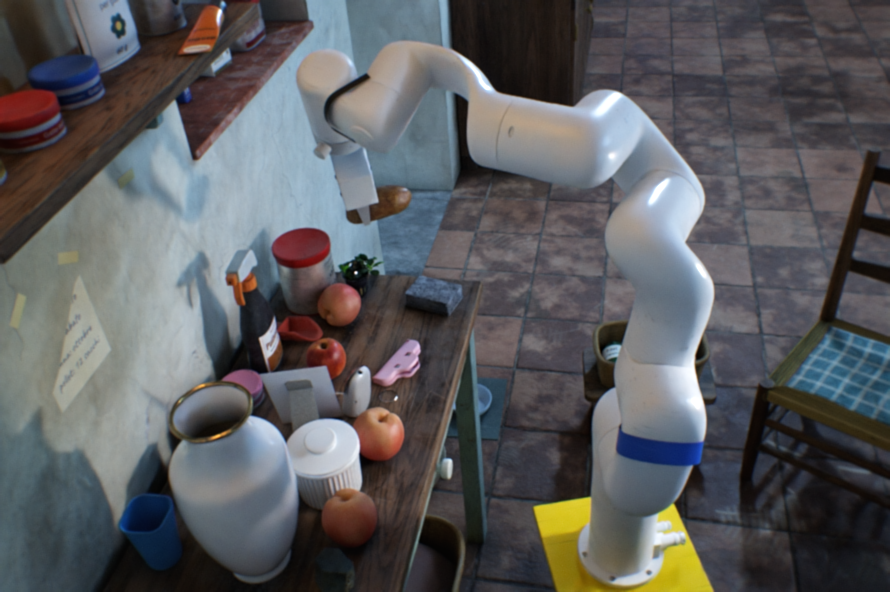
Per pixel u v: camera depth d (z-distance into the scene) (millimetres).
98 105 909
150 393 1294
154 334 1294
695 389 954
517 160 923
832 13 4716
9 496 1000
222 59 1623
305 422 1320
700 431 941
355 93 995
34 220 741
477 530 2072
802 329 2646
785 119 3762
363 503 1167
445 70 1009
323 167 1968
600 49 4558
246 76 1597
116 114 886
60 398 1083
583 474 2254
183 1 1733
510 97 939
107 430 1189
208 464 1008
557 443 2347
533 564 2045
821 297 2763
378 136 987
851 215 2015
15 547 1015
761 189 3314
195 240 1398
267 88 1638
